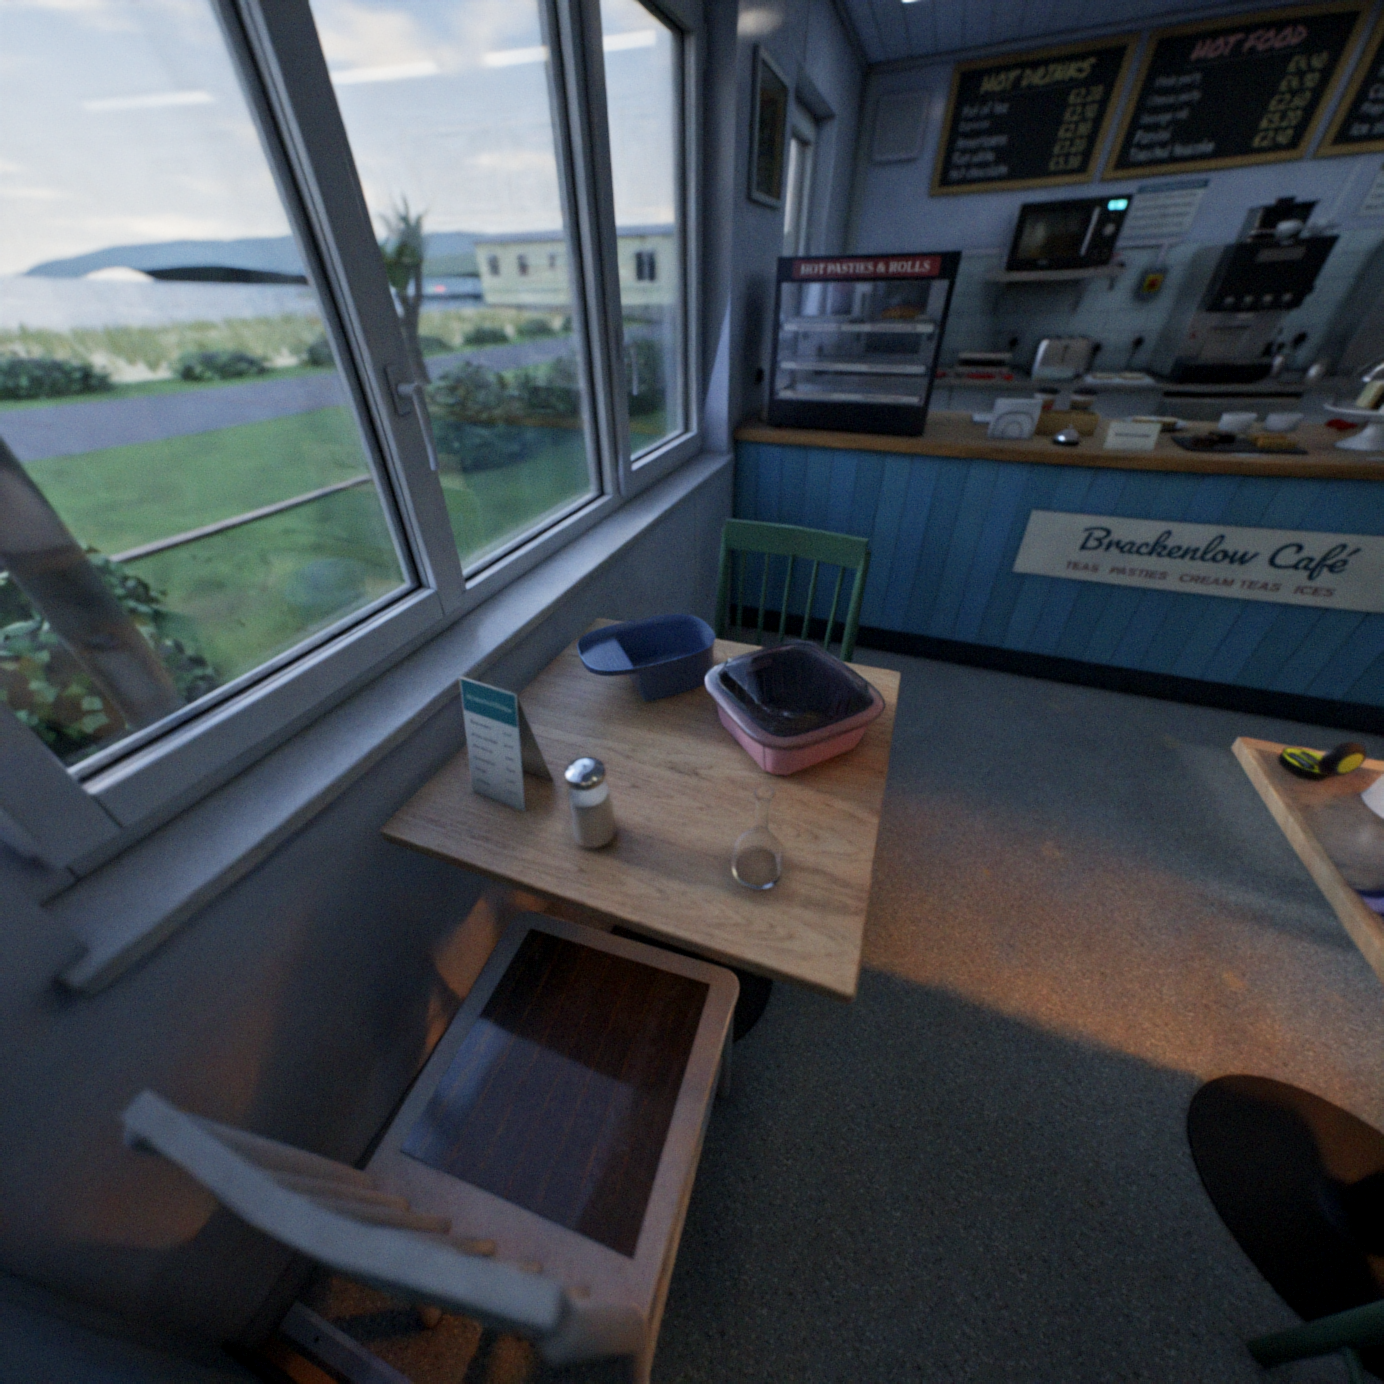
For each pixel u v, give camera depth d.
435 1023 1.206
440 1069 0.848
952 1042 1.287
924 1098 1.201
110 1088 0.662
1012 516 2.152
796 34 2.104
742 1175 1.101
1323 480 1.810
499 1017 0.905
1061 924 1.519
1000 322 3.625
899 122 3.295
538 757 0.900
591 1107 0.805
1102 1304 0.977
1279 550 1.926
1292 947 1.472
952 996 1.369
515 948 1.001
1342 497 1.817
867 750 0.989
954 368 3.503
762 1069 1.247
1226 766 2.000
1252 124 2.926
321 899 0.871
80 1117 0.643
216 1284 0.849
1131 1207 1.071
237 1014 0.782
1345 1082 1.238
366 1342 0.949
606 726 1.050
